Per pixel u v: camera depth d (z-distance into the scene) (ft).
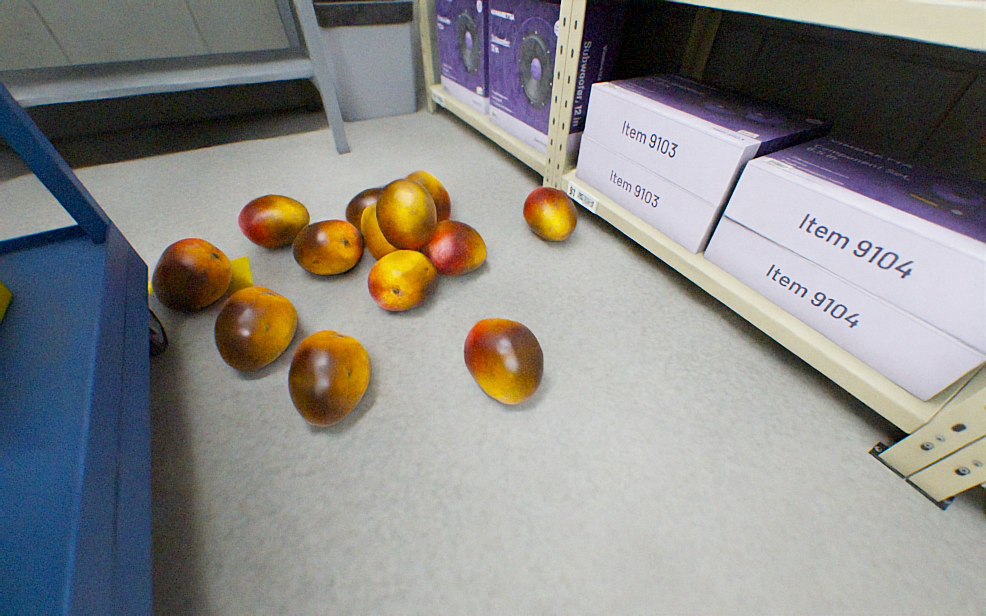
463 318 2.558
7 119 1.560
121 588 1.036
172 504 1.698
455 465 1.852
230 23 4.616
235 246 3.071
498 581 1.524
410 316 2.560
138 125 4.754
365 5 4.323
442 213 3.157
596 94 2.850
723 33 3.285
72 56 4.160
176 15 4.359
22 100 3.304
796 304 2.134
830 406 2.137
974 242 1.557
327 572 1.532
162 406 2.041
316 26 3.565
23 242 1.868
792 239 2.034
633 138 2.687
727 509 1.737
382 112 5.180
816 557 1.610
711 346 2.433
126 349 1.588
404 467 1.839
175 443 1.897
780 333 2.145
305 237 2.568
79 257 1.876
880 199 1.805
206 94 4.897
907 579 1.561
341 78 4.704
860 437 2.007
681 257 2.554
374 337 2.420
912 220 1.671
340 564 1.553
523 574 1.543
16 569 0.972
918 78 2.418
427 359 2.306
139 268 2.075
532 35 3.238
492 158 4.385
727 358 2.366
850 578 1.559
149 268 2.851
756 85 3.204
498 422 2.020
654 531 1.666
